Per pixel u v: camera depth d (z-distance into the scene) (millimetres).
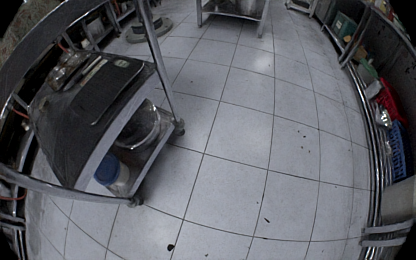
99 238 548
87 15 887
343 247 468
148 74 370
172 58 1070
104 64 388
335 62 1135
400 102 538
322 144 753
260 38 1209
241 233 584
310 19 1668
